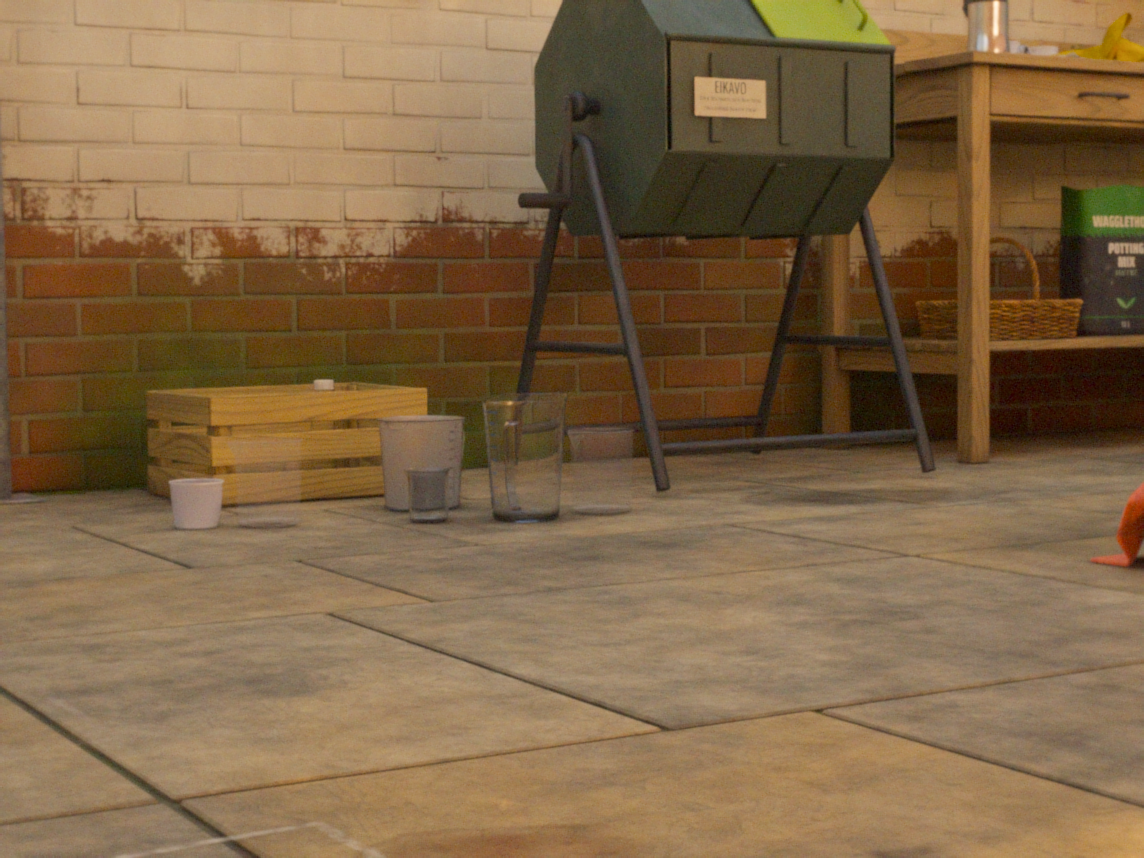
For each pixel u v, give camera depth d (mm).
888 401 4903
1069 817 1418
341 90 4135
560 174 3924
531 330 4052
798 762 1594
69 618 2355
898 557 2828
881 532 3099
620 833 1391
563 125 3872
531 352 4070
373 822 1427
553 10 4378
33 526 3308
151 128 3937
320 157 4121
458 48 4268
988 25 4335
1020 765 1577
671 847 1354
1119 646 2091
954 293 4991
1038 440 4935
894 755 1614
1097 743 1649
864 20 3923
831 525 3198
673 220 3852
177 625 2299
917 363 4454
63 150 3850
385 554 2910
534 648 2119
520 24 4336
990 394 5069
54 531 3237
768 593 2488
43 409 3858
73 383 3885
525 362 4079
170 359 3977
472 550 2944
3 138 3791
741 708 1802
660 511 3437
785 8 3894
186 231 3986
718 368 4644
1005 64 4268
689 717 1766
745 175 3829
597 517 3358
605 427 4251
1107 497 3579
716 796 1490
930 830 1389
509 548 2962
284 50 4069
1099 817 1416
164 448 3737
